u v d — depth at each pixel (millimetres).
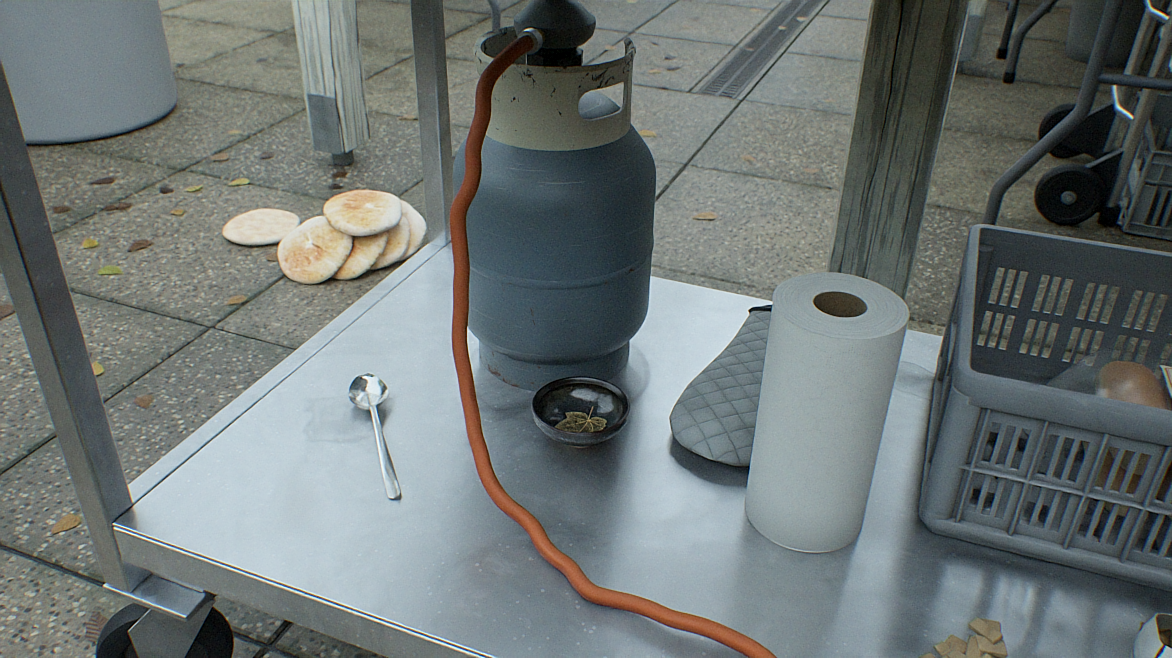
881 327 740
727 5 3527
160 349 1554
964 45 2822
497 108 901
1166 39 1804
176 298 1691
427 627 763
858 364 738
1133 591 810
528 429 978
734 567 823
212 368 1511
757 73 2852
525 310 962
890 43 1039
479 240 949
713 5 3524
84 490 841
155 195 2049
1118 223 2011
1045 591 808
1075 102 2672
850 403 757
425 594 791
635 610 768
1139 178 1932
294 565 816
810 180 2183
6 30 2114
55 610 1101
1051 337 1635
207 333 1596
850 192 1134
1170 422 729
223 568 820
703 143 2369
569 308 958
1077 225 2008
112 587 905
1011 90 2752
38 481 1283
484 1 3511
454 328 845
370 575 808
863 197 1131
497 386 1040
